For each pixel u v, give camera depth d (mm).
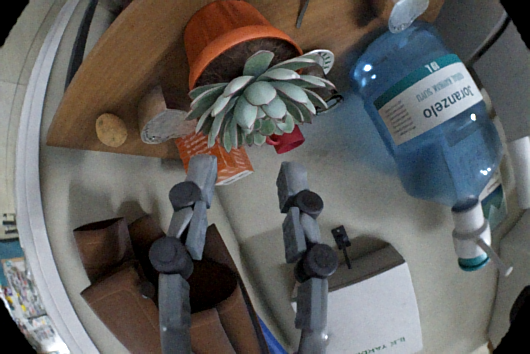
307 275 65
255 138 214
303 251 67
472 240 252
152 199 391
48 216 169
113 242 180
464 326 337
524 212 276
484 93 367
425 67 228
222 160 360
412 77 247
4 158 526
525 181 206
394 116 302
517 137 216
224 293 252
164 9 130
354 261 507
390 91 289
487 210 367
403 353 327
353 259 519
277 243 592
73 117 179
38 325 947
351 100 531
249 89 129
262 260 606
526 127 164
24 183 138
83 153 266
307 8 193
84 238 152
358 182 523
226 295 251
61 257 165
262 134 201
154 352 120
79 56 227
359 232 517
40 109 180
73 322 123
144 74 195
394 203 488
